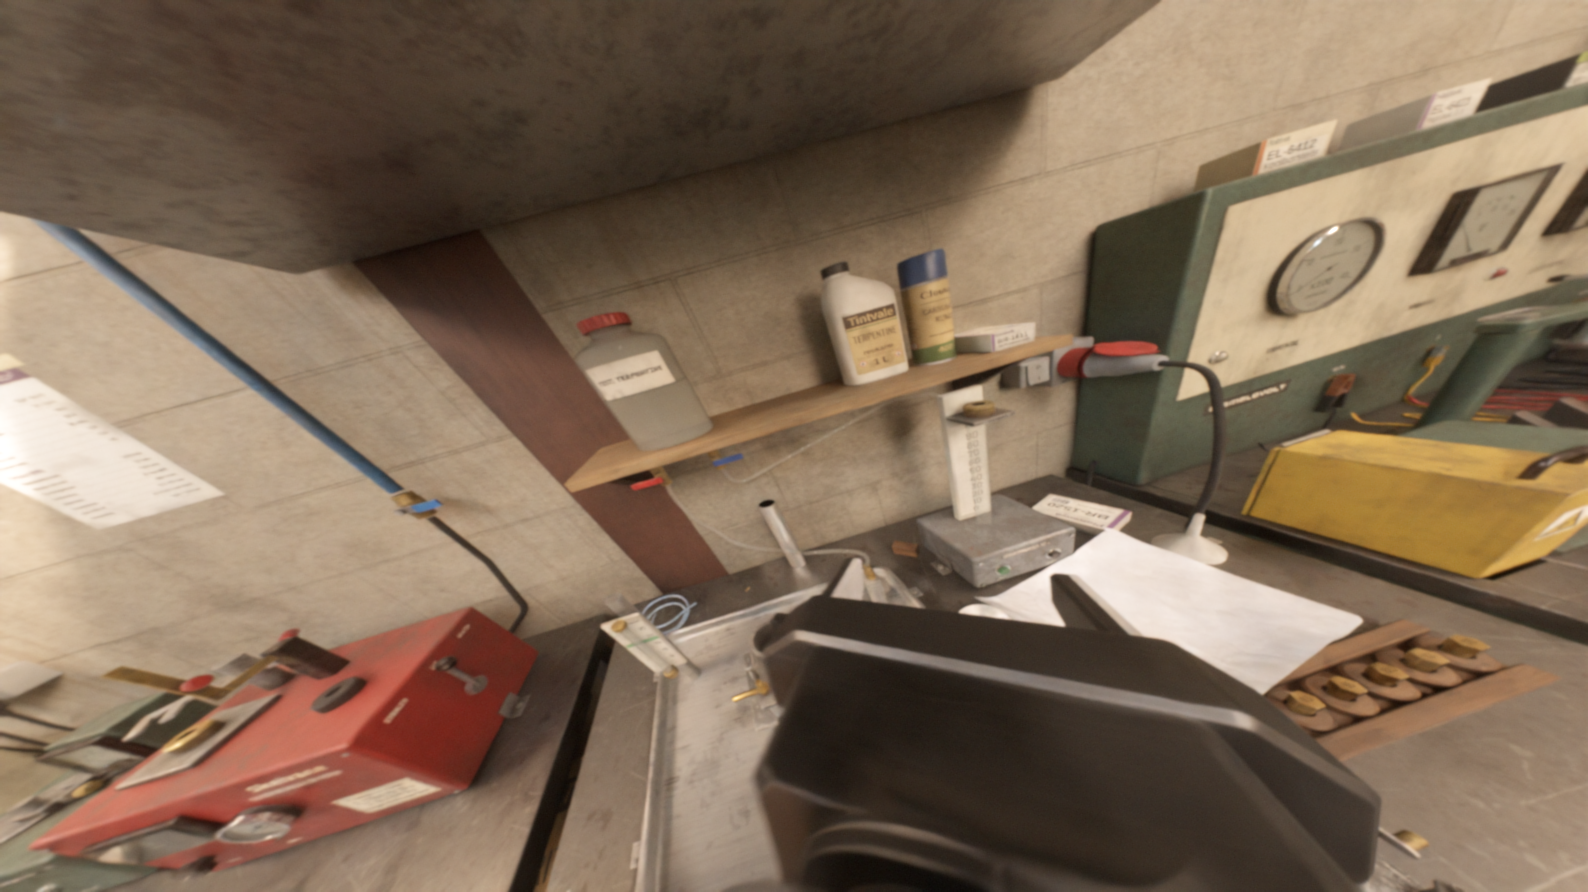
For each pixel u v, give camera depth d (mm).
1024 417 773
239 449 523
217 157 248
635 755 492
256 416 507
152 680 421
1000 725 66
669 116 334
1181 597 497
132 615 616
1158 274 546
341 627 709
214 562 598
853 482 773
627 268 503
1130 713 66
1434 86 590
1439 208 538
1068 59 430
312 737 438
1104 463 784
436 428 560
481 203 387
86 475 503
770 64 305
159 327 442
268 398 463
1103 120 524
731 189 481
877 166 499
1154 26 481
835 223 524
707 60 283
